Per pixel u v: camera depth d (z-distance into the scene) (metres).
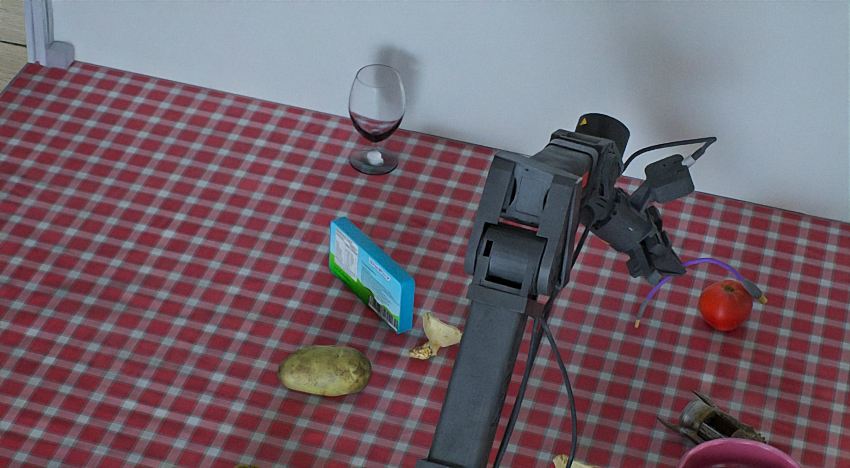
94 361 2.089
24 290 2.182
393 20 2.410
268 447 1.996
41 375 2.065
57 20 2.562
